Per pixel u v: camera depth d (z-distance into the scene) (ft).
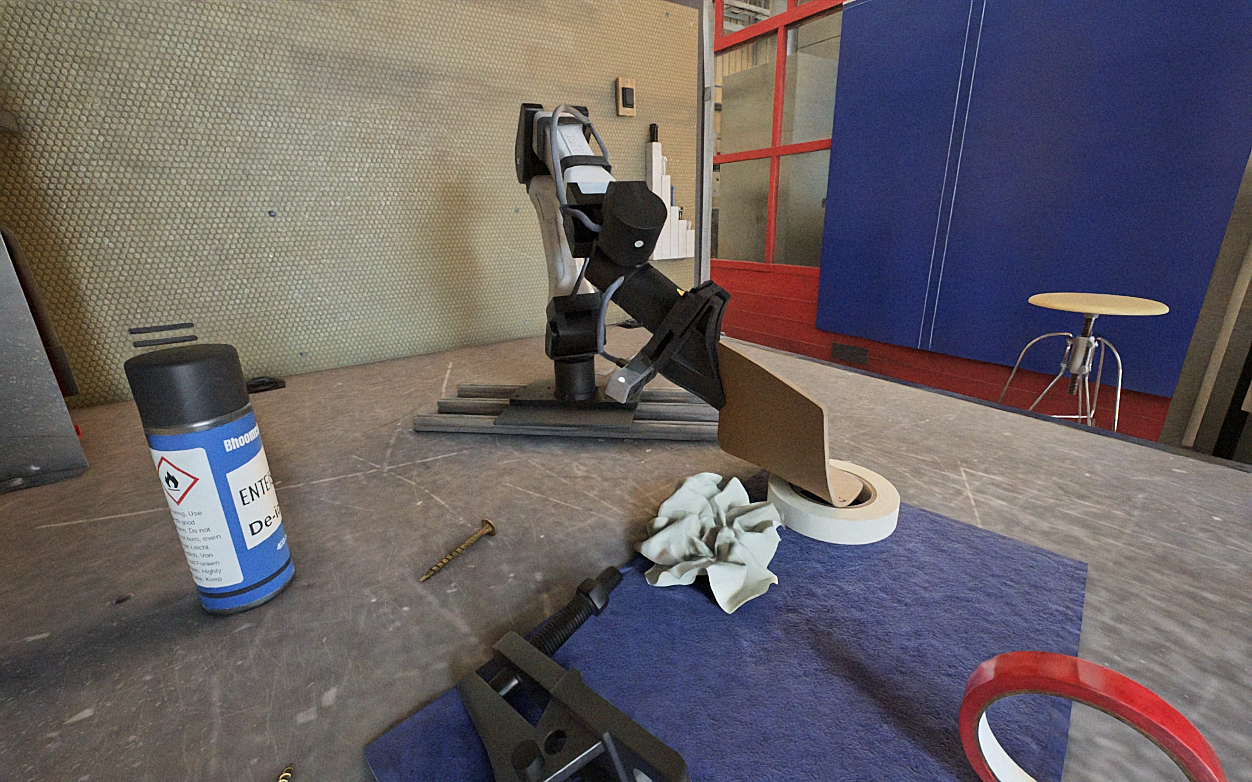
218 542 1.270
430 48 3.456
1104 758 0.940
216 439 1.219
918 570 1.420
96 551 1.611
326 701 1.088
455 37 3.526
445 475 2.039
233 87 2.942
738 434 1.777
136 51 2.695
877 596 1.329
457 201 3.785
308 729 1.029
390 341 3.749
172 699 1.101
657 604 1.319
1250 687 1.071
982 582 1.369
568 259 2.381
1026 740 0.962
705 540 1.464
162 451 1.186
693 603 1.319
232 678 1.149
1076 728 0.996
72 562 1.561
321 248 3.370
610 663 1.148
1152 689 1.072
